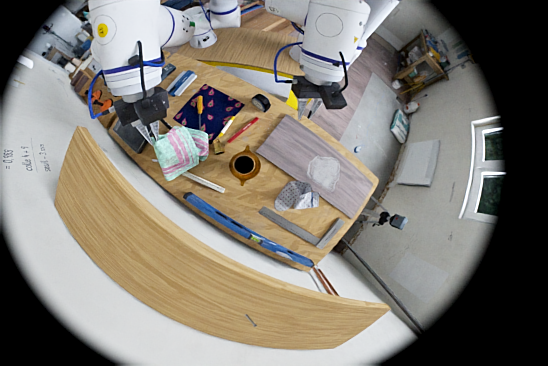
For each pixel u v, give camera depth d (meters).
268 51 0.720
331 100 0.216
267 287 0.106
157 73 0.168
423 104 1.093
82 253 0.103
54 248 0.068
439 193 0.589
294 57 0.695
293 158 0.498
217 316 0.104
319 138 0.500
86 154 0.110
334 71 0.187
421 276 0.354
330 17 0.104
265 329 0.103
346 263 1.000
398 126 1.280
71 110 0.357
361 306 0.103
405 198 0.960
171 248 0.108
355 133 1.386
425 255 0.436
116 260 0.106
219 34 0.731
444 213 0.466
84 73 0.505
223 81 0.521
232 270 0.107
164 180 0.507
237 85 0.520
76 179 0.109
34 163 0.106
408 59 1.200
